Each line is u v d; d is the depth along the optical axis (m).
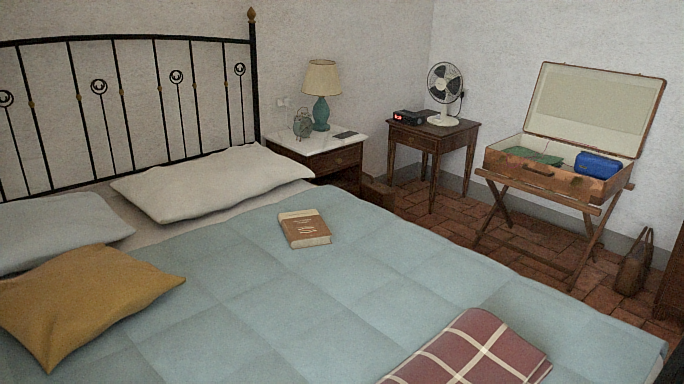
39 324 1.116
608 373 1.150
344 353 1.181
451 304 1.381
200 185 1.885
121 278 1.249
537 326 1.295
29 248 1.448
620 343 1.244
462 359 1.094
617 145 2.508
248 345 1.203
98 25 1.870
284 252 1.603
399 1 2.987
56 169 1.934
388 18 2.968
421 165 3.630
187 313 1.310
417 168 3.725
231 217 1.884
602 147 2.557
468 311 1.221
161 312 1.304
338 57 2.787
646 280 2.549
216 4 2.174
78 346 1.119
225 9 2.211
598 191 2.180
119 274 1.262
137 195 1.868
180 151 2.286
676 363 0.955
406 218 3.117
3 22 1.663
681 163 2.429
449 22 3.179
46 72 1.801
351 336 1.239
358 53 2.888
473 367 1.077
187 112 2.246
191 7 2.099
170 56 2.105
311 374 1.124
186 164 2.110
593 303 2.356
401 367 1.080
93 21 1.854
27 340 1.107
